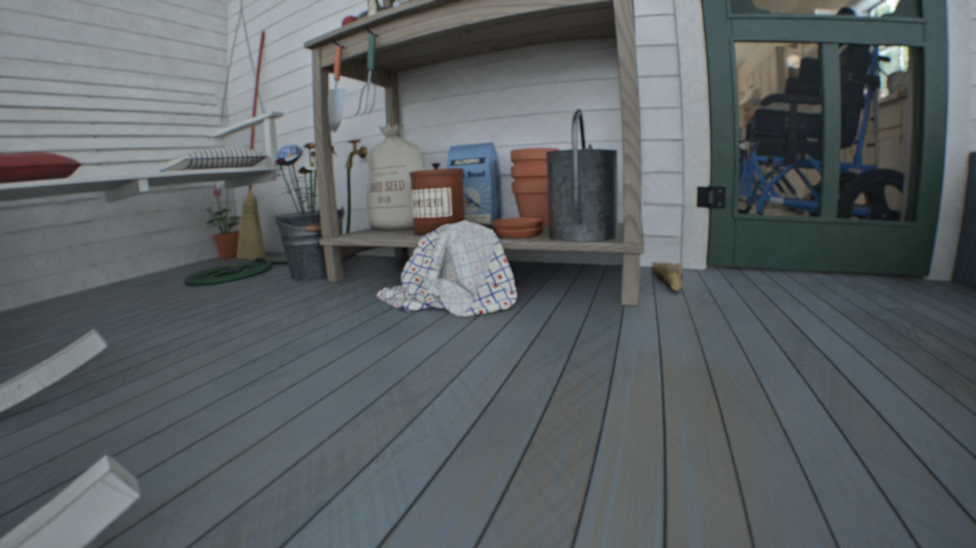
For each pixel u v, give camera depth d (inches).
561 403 20.37
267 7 68.38
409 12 36.86
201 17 68.25
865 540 8.39
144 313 38.17
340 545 11.20
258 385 22.65
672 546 10.39
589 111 49.68
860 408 15.09
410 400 21.39
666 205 48.50
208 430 17.30
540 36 46.23
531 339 29.47
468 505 13.37
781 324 27.44
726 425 16.38
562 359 25.73
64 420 16.06
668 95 44.79
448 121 58.03
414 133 61.10
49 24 40.70
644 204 49.70
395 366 25.78
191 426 17.46
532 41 48.16
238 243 75.22
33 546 6.24
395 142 51.58
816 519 9.84
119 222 58.68
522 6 32.75
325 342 30.09
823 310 29.18
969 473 9.14
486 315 35.45
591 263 54.33
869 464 11.44
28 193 28.43
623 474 14.35
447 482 14.71
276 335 31.62
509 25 42.35
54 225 46.95
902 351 19.55
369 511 12.96
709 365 22.62
